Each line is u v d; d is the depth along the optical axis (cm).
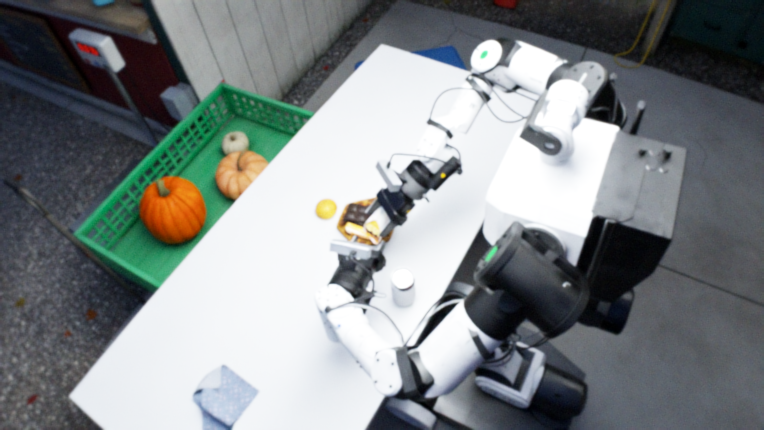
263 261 139.3
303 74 304.0
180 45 204.1
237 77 247.4
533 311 65.0
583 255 72.6
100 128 289.7
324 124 171.1
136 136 282.2
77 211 251.0
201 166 218.8
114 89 267.6
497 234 79.1
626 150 75.6
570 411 151.8
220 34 224.1
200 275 137.4
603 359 192.0
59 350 204.1
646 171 72.6
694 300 204.4
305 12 281.1
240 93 219.1
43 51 267.8
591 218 68.6
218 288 134.7
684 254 218.3
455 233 142.0
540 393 154.1
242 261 139.6
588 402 182.3
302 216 148.1
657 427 174.4
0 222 248.8
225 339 125.7
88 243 172.6
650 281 211.3
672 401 179.7
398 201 119.1
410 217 146.1
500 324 67.1
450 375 72.2
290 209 149.8
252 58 252.7
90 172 267.1
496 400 169.4
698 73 295.7
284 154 163.6
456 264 136.0
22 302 218.3
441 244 140.0
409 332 124.9
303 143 166.2
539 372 158.0
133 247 194.3
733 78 292.3
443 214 146.2
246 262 139.3
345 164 159.6
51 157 277.2
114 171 267.2
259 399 116.1
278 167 160.3
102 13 200.6
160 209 175.0
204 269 138.5
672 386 183.2
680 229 226.6
